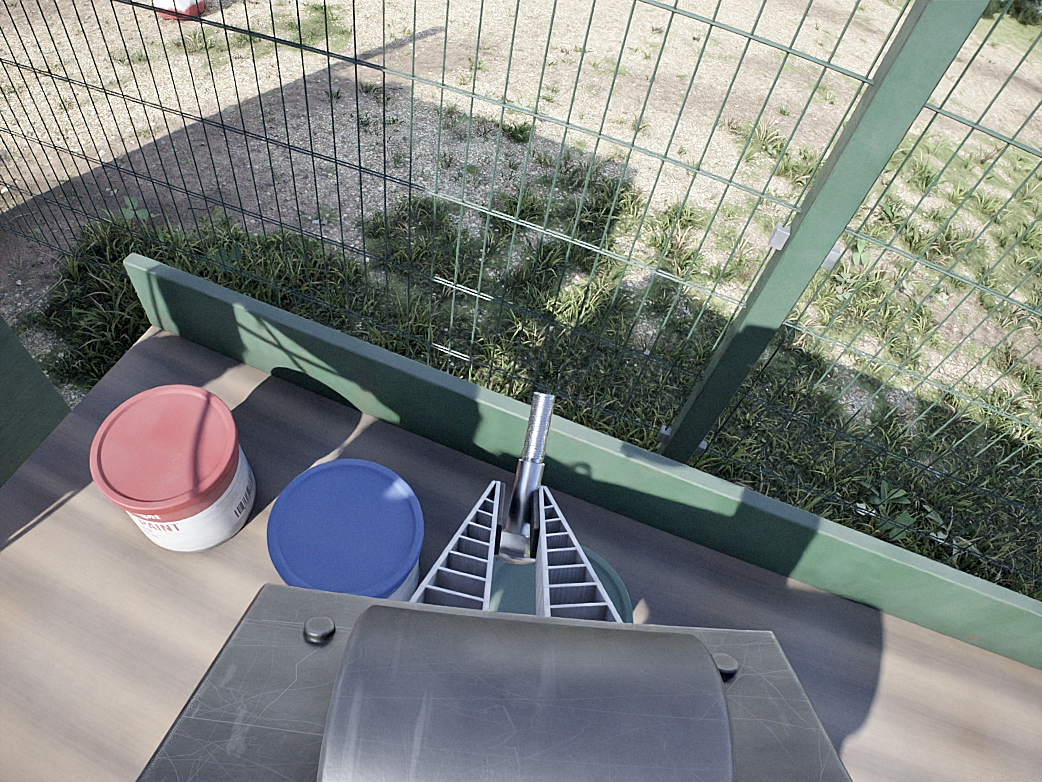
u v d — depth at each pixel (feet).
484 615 0.411
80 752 1.109
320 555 1.188
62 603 1.267
